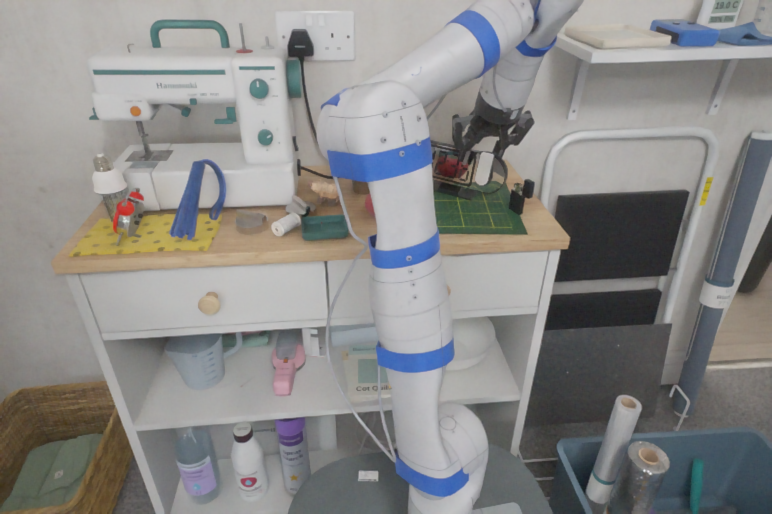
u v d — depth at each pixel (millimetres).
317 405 1033
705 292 1336
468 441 658
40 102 1006
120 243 820
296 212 892
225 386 1075
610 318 1366
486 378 1099
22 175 1075
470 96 1084
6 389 1363
